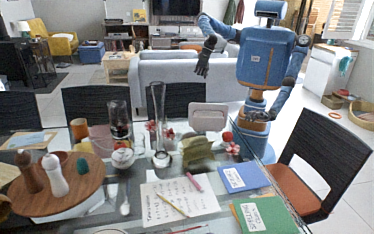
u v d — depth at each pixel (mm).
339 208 1786
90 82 3995
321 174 1275
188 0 5595
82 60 4801
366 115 3061
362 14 3460
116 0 5332
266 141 1937
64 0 5097
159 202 874
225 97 3105
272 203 881
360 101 3244
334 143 1218
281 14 1450
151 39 5548
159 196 893
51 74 4163
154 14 5573
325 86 3628
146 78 2721
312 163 1341
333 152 1217
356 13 3454
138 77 2704
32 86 3732
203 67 1287
